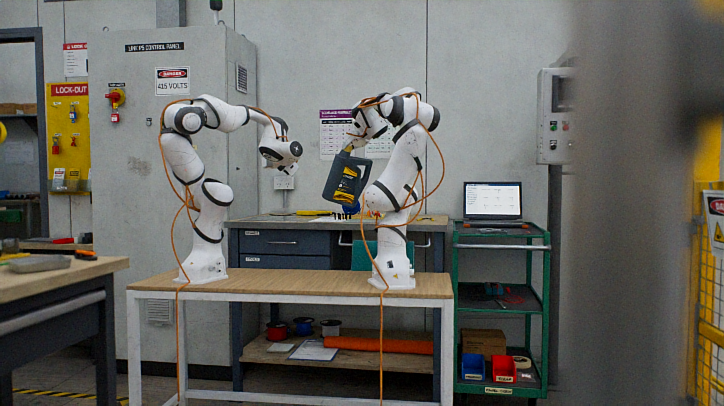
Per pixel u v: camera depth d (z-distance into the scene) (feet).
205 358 9.135
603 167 0.665
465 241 9.649
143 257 9.237
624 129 0.656
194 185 6.805
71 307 4.299
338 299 6.081
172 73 8.948
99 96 9.214
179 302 7.685
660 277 0.626
